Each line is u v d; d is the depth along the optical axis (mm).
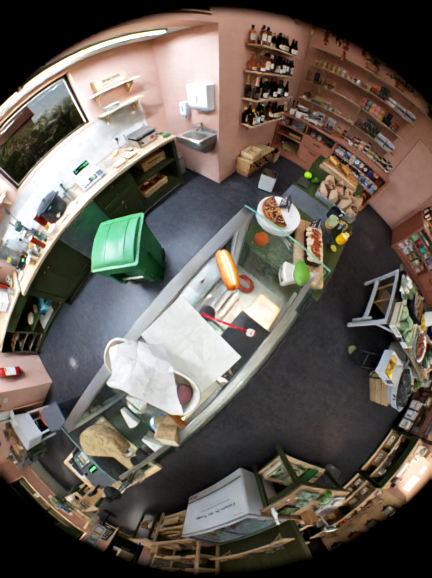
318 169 1096
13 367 966
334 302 1870
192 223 2122
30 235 929
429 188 796
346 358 1703
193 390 474
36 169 719
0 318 948
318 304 1869
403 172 1118
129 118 1141
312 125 1523
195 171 2356
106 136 1139
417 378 998
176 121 1500
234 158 2043
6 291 979
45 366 1670
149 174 1735
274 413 1592
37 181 823
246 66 619
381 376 1158
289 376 1691
